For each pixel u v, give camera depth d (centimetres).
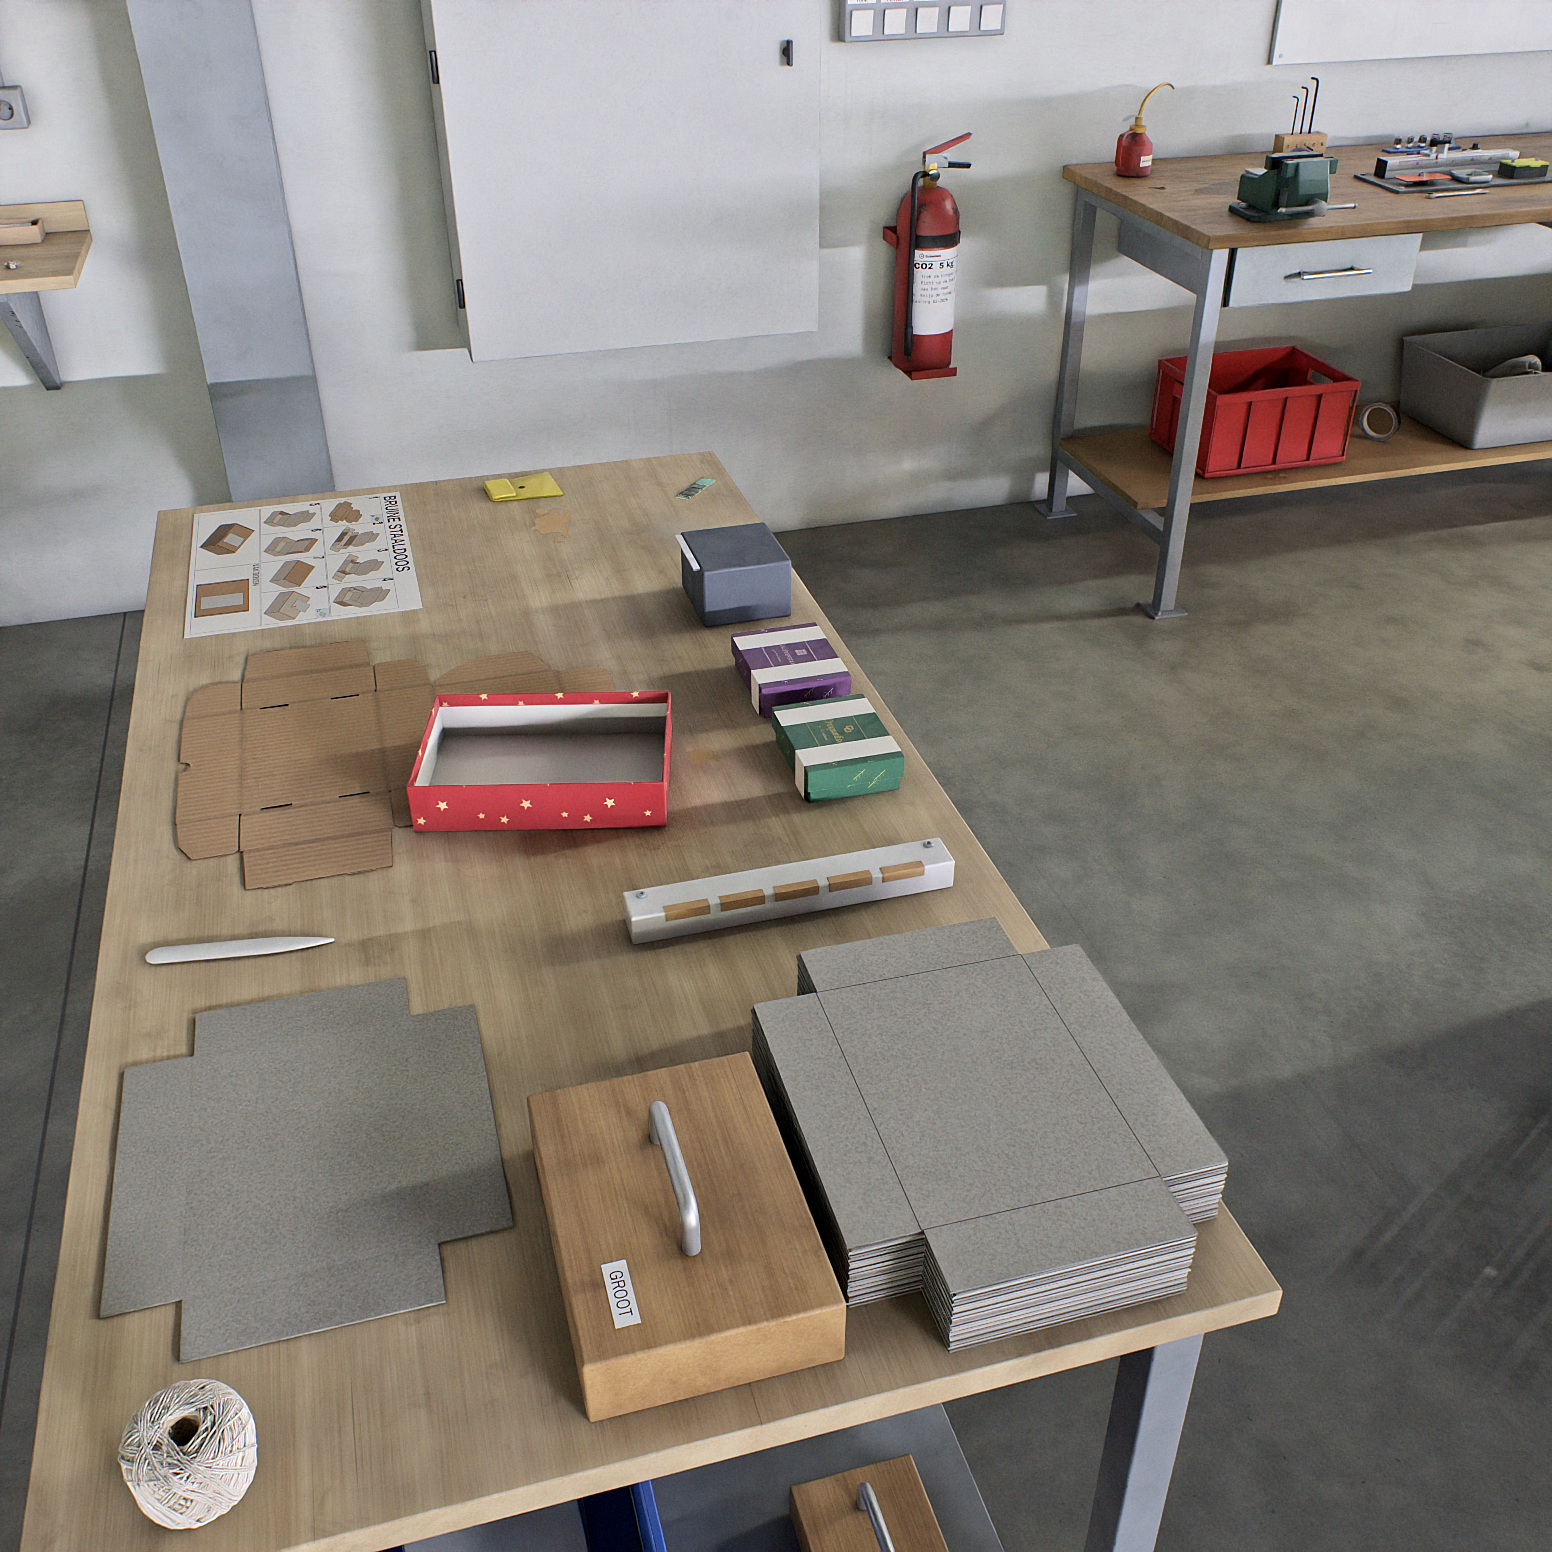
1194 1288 103.4
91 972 261.2
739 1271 97.9
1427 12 382.8
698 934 135.2
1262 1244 211.9
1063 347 398.0
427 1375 98.0
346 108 329.0
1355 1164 224.0
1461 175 354.7
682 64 317.2
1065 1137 107.0
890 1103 109.8
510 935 135.2
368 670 175.0
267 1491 91.5
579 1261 98.6
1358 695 337.8
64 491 354.7
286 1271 104.7
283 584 194.0
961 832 148.1
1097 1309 101.4
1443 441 405.6
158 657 178.2
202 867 143.8
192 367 348.1
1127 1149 106.0
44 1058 243.7
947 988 120.1
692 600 187.9
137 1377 98.0
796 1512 148.8
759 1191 103.4
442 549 202.7
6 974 260.8
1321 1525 177.9
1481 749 318.9
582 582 194.3
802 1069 112.7
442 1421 95.3
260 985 129.7
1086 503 427.1
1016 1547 175.9
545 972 131.0
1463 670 346.9
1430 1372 194.9
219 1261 105.4
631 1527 150.6
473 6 301.0
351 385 360.0
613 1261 98.6
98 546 363.5
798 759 152.5
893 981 120.9
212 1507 88.6
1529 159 361.8
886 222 374.9
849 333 387.4
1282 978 258.6
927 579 387.2
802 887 135.9
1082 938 267.7
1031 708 333.6
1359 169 371.0
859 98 357.5
